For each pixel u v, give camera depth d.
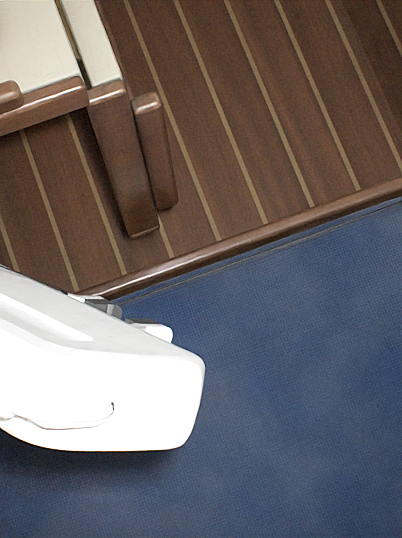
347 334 0.960
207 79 1.549
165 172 0.941
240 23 1.571
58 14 0.766
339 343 0.957
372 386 0.947
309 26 1.566
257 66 1.552
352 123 1.524
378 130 1.520
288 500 0.924
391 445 0.933
